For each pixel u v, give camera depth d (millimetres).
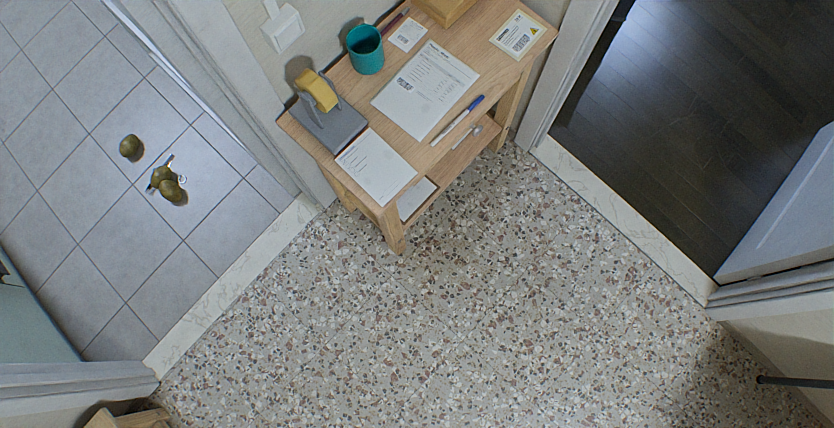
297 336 1911
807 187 1778
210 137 2066
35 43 2171
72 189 2025
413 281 1952
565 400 1864
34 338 1583
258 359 1893
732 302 1731
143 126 2078
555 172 2036
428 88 1242
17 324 1554
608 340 1907
